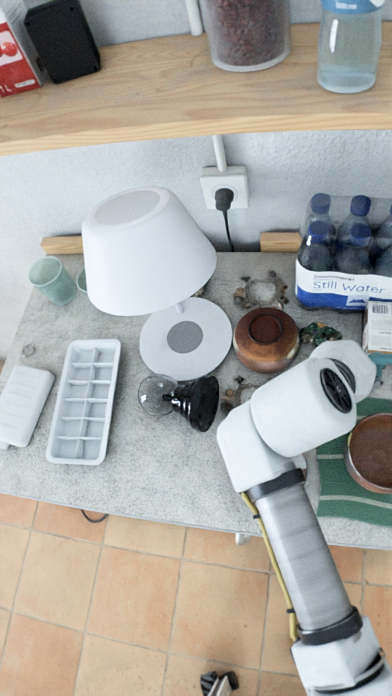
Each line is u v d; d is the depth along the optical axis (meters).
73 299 0.924
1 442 0.762
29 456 0.767
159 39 0.522
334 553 1.354
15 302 1.382
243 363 0.755
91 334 0.870
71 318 0.900
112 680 1.281
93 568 1.472
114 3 0.493
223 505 0.665
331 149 0.666
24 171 0.813
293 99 0.404
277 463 0.379
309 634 0.322
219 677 1.186
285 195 0.780
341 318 0.780
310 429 0.348
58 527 1.567
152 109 0.439
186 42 0.504
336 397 0.357
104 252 0.496
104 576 1.453
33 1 0.494
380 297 0.699
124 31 0.529
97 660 1.319
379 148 0.648
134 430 0.754
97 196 0.858
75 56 0.483
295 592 0.342
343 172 0.708
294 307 0.810
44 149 0.473
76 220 0.941
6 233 1.019
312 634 0.320
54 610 1.422
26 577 1.495
